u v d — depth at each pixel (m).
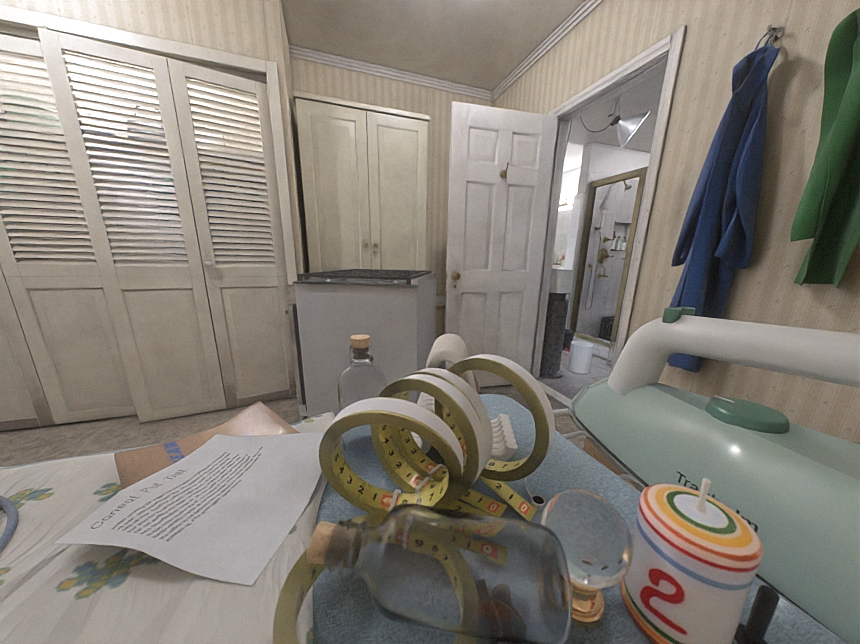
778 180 1.099
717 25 1.233
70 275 1.669
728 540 0.114
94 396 1.841
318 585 0.151
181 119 1.607
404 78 2.512
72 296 1.694
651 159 1.505
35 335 1.682
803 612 0.144
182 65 1.563
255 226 1.902
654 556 0.126
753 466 0.179
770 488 0.169
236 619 0.135
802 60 1.026
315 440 0.240
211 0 1.569
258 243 2.015
